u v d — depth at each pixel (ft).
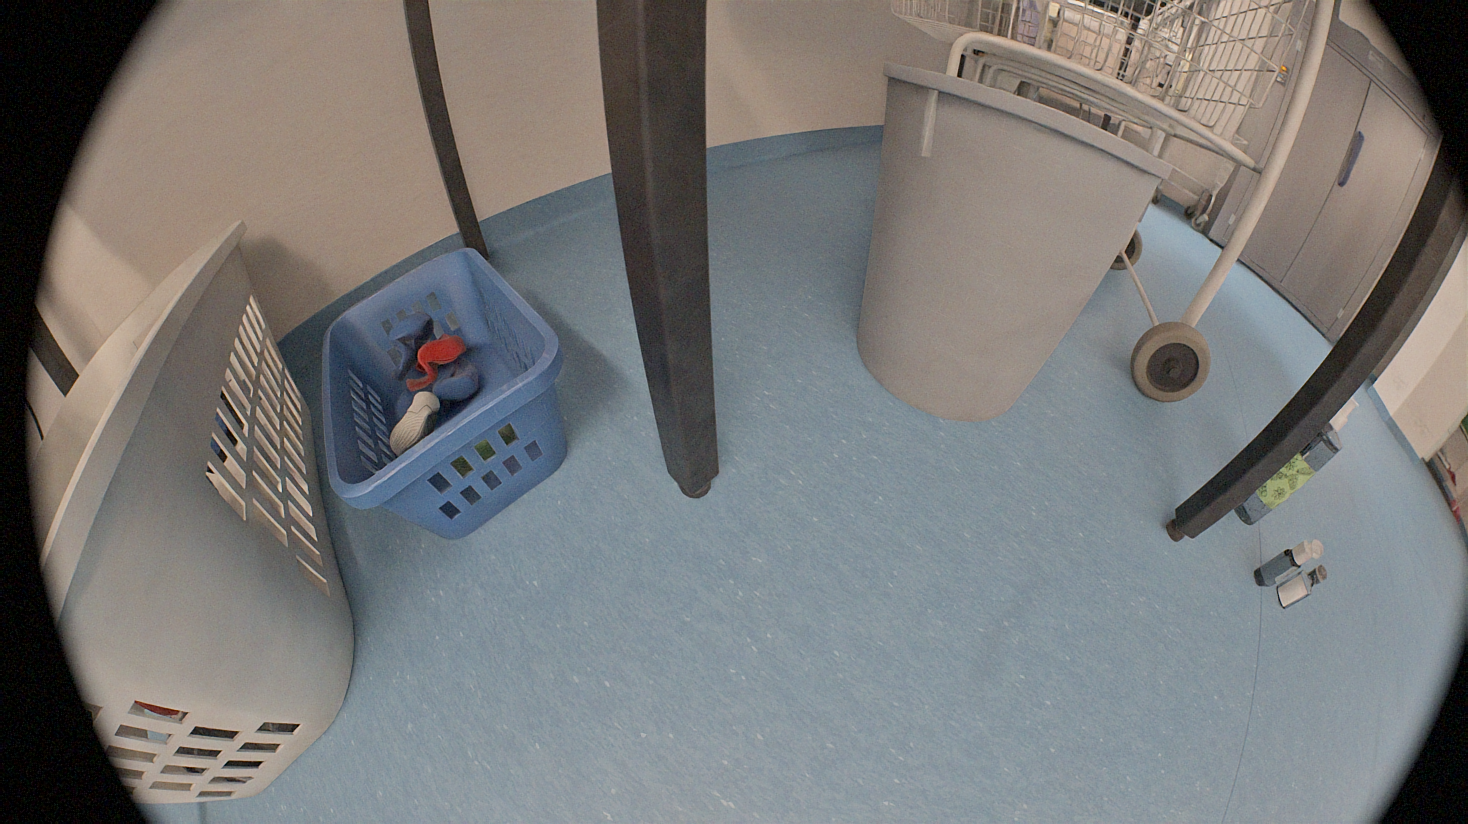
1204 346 1.135
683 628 0.847
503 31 1.230
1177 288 2.491
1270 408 1.541
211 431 0.377
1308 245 3.077
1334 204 2.208
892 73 0.750
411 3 0.738
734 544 0.989
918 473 1.148
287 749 0.374
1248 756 0.440
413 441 0.897
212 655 0.225
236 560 0.346
